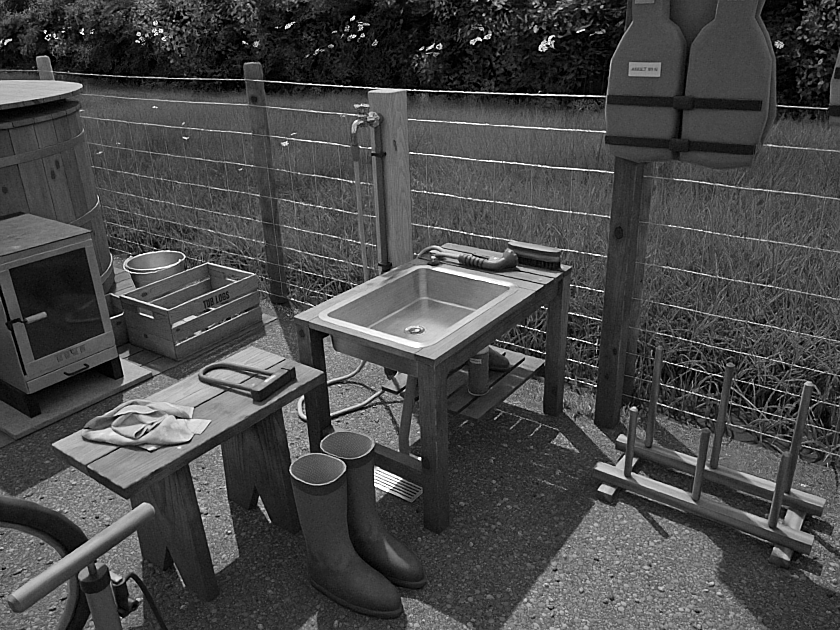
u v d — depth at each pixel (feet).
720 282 10.160
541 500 6.900
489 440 7.877
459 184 16.624
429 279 7.758
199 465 7.612
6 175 9.719
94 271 8.633
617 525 6.538
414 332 7.035
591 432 7.960
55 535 4.472
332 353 9.991
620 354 7.639
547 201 14.968
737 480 6.768
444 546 6.355
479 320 6.421
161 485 5.592
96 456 5.252
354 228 13.822
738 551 6.184
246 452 6.547
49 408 8.651
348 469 5.670
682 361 8.957
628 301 7.470
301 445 7.901
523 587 5.880
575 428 8.044
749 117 5.752
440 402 5.986
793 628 5.415
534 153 18.549
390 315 7.437
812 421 7.480
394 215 8.516
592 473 7.034
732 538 6.334
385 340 6.096
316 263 12.502
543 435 7.934
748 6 5.446
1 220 9.062
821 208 12.045
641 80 6.128
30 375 8.263
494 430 8.058
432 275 7.717
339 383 9.184
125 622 5.671
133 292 10.288
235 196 16.049
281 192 16.975
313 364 6.740
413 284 7.709
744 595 5.728
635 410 6.546
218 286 11.360
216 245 13.732
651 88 6.112
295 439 8.016
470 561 6.173
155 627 5.615
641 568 6.035
